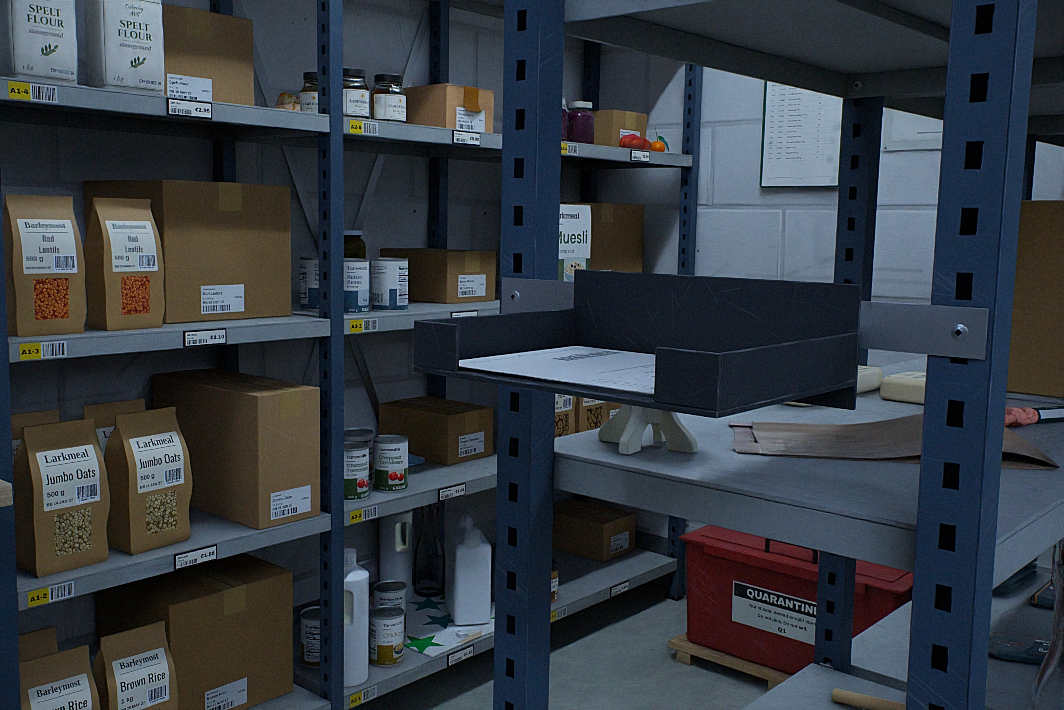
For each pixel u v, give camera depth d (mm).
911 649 663
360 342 2583
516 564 880
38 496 1654
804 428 984
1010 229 618
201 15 1974
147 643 1853
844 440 926
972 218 646
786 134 2741
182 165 2182
